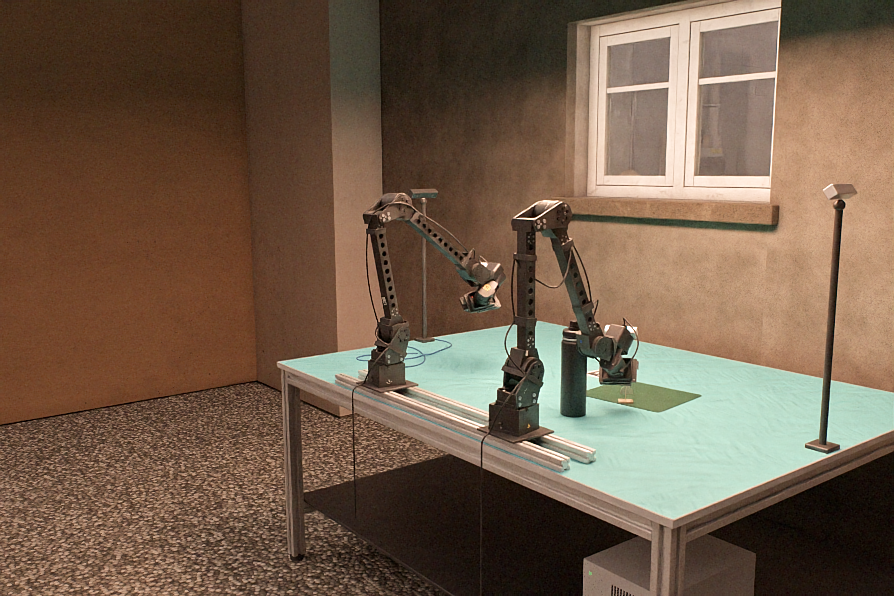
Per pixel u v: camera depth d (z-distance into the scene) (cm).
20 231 468.7
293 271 513.6
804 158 284.0
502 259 410.2
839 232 196.1
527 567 254.0
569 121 369.2
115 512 354.4
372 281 489.8
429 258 457.2
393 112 469.5
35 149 468.3
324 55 458.7
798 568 252.6
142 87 500.2
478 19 405.8
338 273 474.8
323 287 486.4
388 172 479.5
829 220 279.4
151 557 313.2
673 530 166.4
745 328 308.5
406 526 283.5
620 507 175.0
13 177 463.2
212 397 532.1
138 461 416.2
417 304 470.6
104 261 499.0
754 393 255.8
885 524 275.2
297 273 509.8
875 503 277.1
